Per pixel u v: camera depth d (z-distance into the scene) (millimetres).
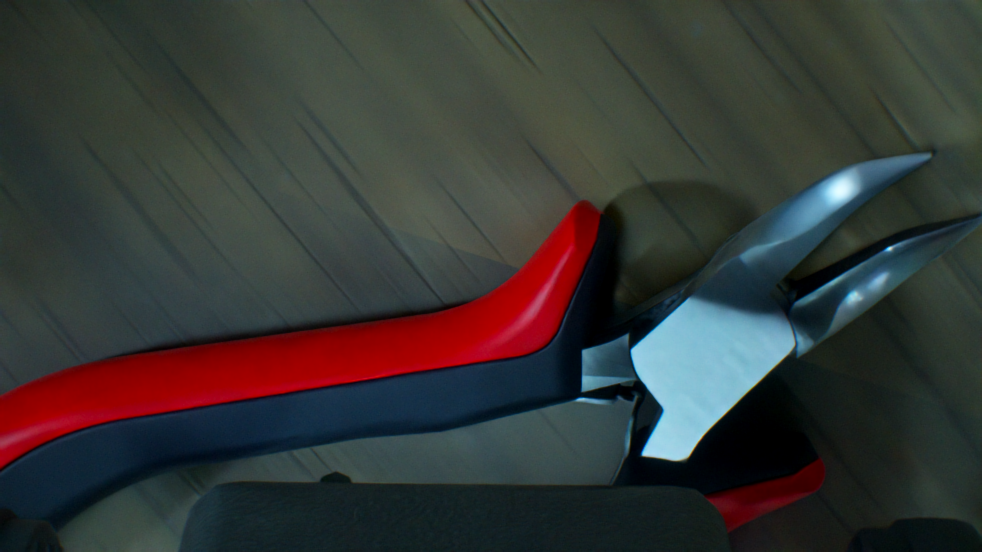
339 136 247
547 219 246
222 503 143
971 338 241
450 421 243
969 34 230
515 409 242
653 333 238
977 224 221
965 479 247
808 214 230
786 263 232
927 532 208
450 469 259
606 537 139
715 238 243
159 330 260
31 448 254
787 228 231
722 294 235
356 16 242
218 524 140
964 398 244
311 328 256
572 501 144
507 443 256
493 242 248
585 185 244
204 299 257
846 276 231
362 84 245
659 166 242
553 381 239
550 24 238
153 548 270
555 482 257
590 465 255
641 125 240
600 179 243
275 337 251
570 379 240
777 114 237
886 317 242
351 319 255
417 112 245
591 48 238
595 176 243
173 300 258
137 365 253
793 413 248
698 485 241
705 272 236
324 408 245
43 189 256
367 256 252
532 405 241
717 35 235
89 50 249
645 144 241
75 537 272
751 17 234
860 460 249
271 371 247
